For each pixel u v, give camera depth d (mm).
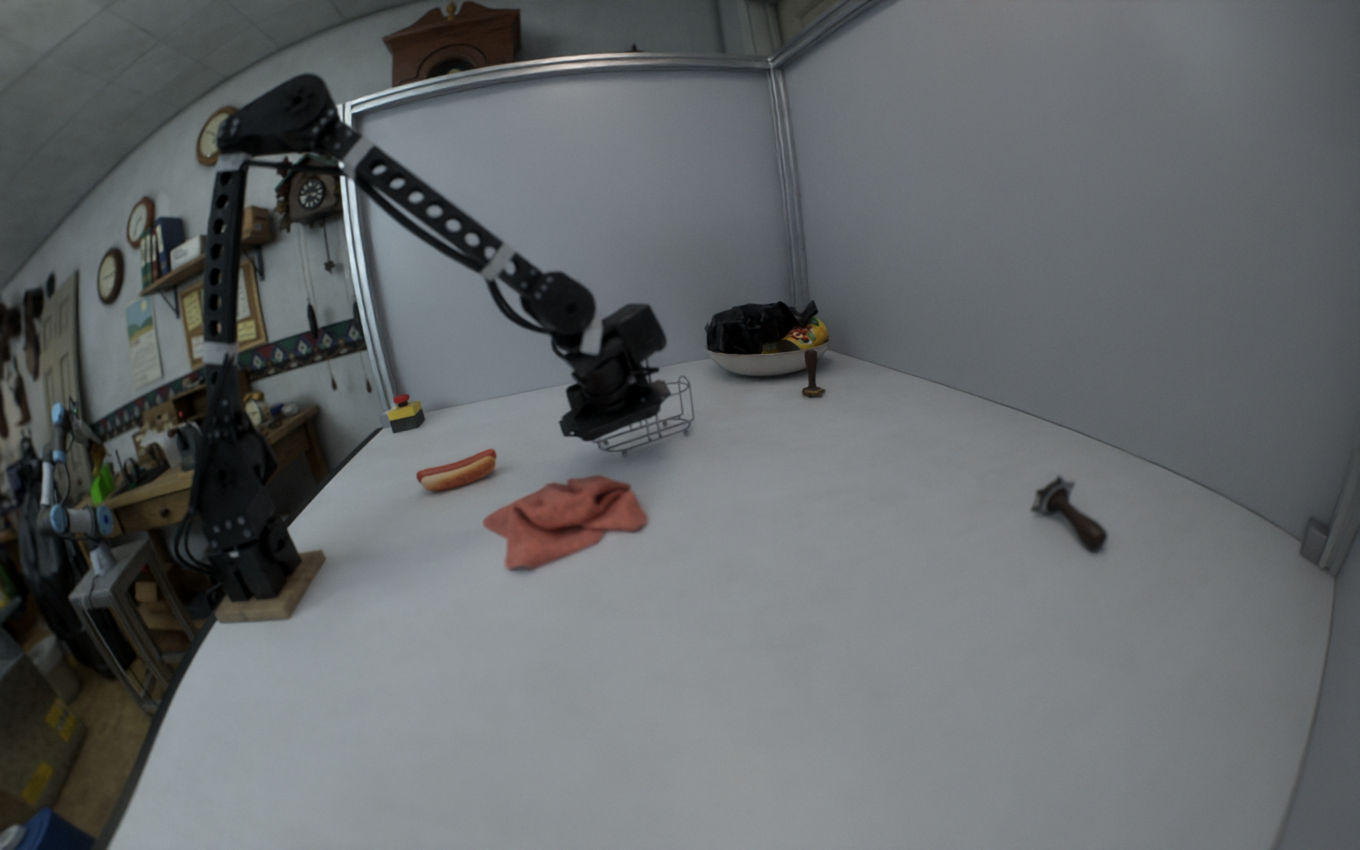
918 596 342
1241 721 90
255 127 262
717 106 1101
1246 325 260
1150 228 373
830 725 245
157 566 755
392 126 884
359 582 425
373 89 1155
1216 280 293
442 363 1106
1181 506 340
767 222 1239
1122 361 471
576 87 990
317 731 230
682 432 773
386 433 984
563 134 1022
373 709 263
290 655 304
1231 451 306
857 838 168
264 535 374
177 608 796
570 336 578
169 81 518
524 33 1262
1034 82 454
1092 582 297
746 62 1043
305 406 1405
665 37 1411
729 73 1077
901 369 976
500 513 558
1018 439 581
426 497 627
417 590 414
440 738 247
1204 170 252
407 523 553
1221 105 171
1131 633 231
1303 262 137
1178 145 276
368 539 516
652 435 775
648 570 428
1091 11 284
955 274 757
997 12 441
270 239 1172
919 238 821
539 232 1083
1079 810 129
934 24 572
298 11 747
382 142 889
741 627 343
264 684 260
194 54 514
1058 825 127
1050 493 389
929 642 293
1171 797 89
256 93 949
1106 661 220
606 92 1015
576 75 979
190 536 1300
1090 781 143
